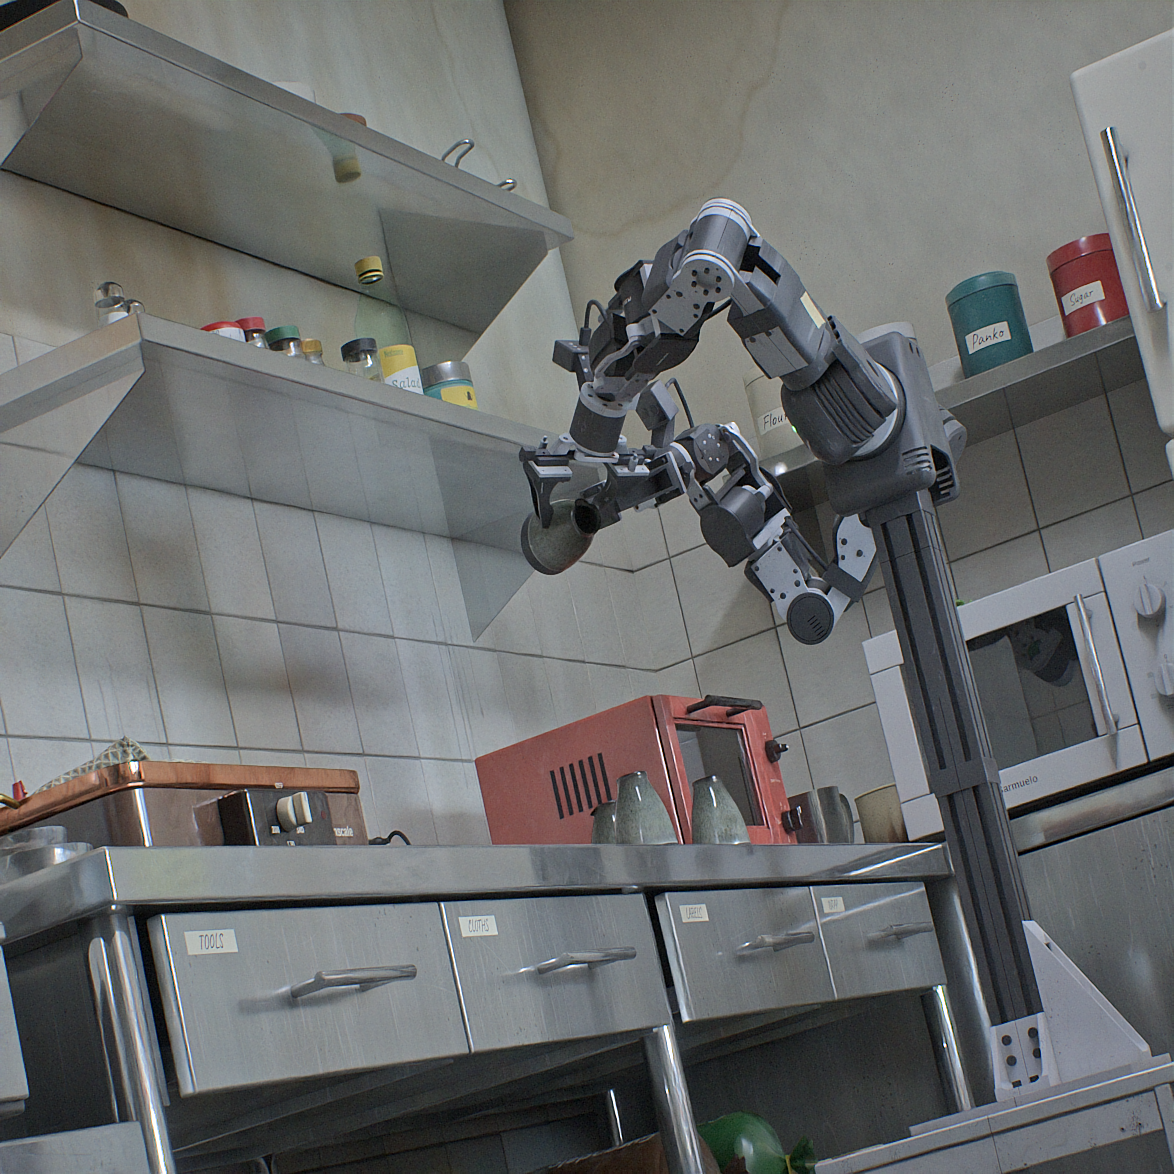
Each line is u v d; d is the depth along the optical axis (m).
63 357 3.004
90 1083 2.152
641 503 3.346
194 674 3.409
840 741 4.545
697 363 4.695
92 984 2.116
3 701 3.050
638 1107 4.041
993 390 4.180
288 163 3.551
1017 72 4.486
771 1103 3.955
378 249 3.934
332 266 3.948
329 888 2.358
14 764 3.038
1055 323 4.432
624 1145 3.090
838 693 4.551
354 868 2.404
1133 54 3.728
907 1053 3.874
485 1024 2.564
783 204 4.645
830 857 3.440
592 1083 3.960
